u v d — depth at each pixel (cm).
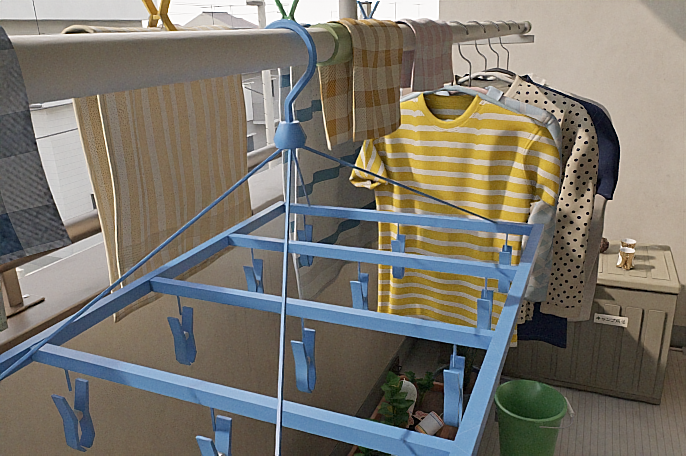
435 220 76.8
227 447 43.7
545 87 139.7
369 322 51.2
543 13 262.9
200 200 95.8
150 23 86.3
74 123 1983.3
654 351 234.8
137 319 108.9
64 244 25.7
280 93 123.2
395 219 79.1
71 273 105.6
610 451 218.4
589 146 123.3
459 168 103.5
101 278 102.8
